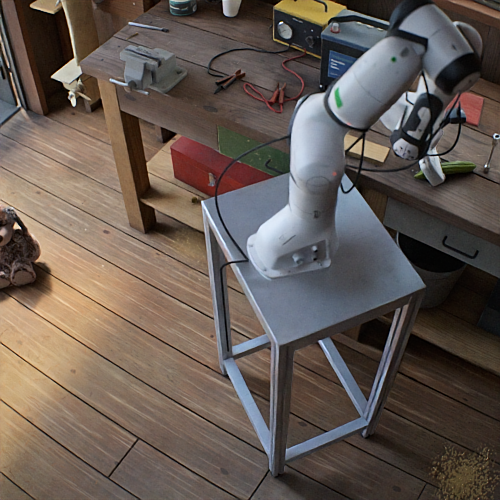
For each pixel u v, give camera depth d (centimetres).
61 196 304.2
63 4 255.5
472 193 179.6
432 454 224.3
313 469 222.6
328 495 216.4
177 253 282.4
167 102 209.9
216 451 227.5
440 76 119.9
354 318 152.9
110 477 221.0
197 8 240.1
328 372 246.5
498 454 222.4
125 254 282.4
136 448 228.2
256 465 224.1
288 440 229.8
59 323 261.1
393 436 229.4
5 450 226.1
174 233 289.2
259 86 209.4
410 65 117.8
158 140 325.1
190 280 273.6
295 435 230.9
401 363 247.9
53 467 222.7
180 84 210.7
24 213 298.5
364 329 256.3
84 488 218.1
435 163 173.4
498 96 206.7
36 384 243.8
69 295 269.6
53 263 280.0
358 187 193.1
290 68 215.0
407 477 219.3
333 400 239.2
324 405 238.0
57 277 275.3
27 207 300.5
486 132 195.4
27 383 244.0
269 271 159.4
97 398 240.5
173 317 262.6
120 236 288.6
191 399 240.4
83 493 216.9
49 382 244.5
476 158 188.2
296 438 230.2
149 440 230.2
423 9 120.2
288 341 148.5
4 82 333.9
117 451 227.3
